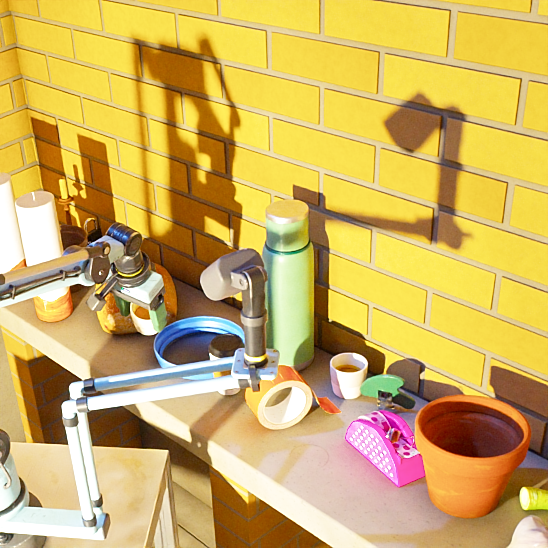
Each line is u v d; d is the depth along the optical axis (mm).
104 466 1731
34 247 1951
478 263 1447
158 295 1666
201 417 1715
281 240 1627
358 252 1638
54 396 2361
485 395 1550
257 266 1207
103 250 1477
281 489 1540
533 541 1313
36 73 2222
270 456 1604
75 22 2007
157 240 2125
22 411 2434
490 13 1252
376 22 1397
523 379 1473
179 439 1741
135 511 1624
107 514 1503
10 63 2253
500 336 1472
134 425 2587
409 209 1504
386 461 1505
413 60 1376
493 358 1504
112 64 1966
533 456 1510
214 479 1784
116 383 1347
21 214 1918
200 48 1729
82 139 2189
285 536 1853
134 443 2617
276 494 1558
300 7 1500
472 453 1471
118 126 2049
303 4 1492
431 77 1364
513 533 1390
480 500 1391
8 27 2212
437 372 1616
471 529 1408
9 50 2237
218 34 1675
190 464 2465
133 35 1870
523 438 1365
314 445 1609
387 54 1408
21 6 2146
